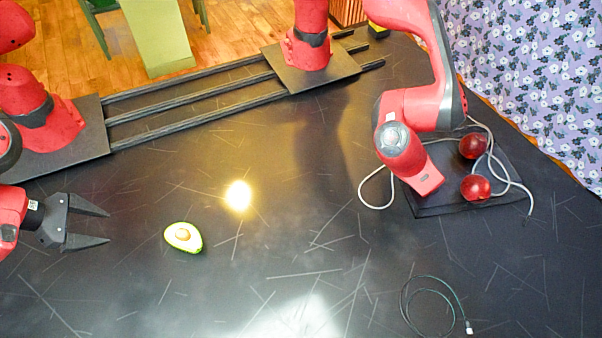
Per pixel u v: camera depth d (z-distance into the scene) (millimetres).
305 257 862
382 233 903
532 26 988
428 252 873
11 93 868
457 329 766
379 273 840
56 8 3247
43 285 814
